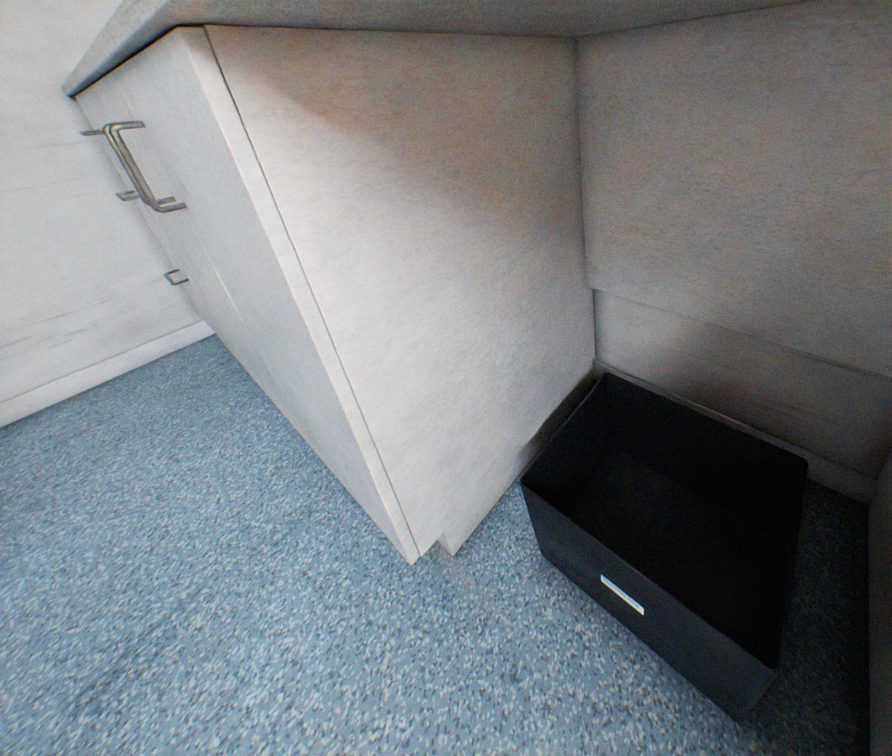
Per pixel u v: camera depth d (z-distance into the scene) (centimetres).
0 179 103.7
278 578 70.5
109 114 76.3
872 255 55.1
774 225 61.5
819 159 54.5
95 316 122.6
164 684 58.7
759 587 63.3
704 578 65.0
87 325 121.6
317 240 40.8
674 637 50.7
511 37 57.5
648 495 78.4
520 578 67.5
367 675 57.8
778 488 65.5
